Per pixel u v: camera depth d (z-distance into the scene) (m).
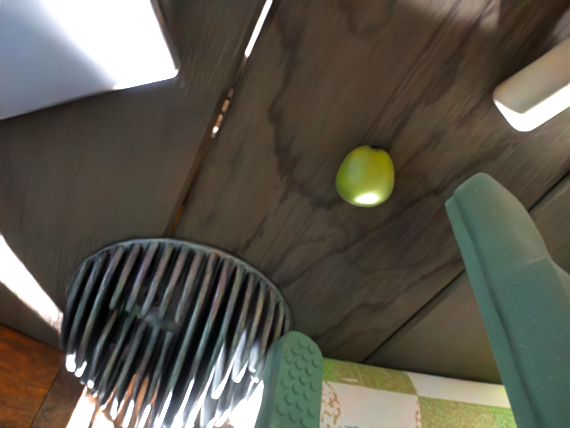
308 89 0.177
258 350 0.231
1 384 0.269
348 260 0.235
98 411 0.363
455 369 0.292
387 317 0.263
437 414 0.246
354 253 0.232
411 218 0.215
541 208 0.208
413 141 0.189
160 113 0.188
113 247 0.236
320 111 0.182
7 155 0.207
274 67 0.172
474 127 0.183
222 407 0.273
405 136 0.187
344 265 0.238
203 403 0.300
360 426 0.235
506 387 0.059
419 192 0.205
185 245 0.231
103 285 0.222
